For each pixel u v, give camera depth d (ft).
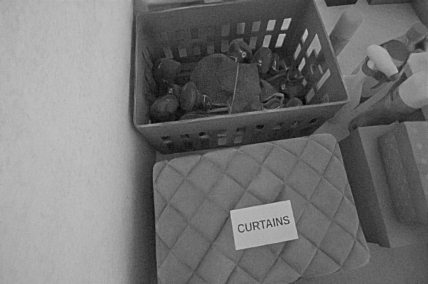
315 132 1.997
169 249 1.148
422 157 1.144
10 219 0.511
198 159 1.324
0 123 0.513
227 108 1.883
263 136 1.804
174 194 1.250
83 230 0.806
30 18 0.639
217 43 2.067
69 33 0.841
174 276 1.102
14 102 0.560
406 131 1.202
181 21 1.783
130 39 1.597
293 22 1.922
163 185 1.294
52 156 0.687
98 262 0.879
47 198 0.645
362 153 1.450
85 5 0.981
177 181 1.274
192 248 1.133
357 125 1.866
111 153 1.115
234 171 1.255
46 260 0.608
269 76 2.066
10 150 0.534
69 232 0.726
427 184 1.095
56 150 0.709
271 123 1.547
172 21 1.772
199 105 1.772
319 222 1.173
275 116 1.436
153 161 1.902
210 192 1.227
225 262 1.113
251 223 1.133
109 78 1.178
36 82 0.647
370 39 2.340
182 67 2.263
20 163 0.561
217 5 1.682
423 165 1.126
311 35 1.761
